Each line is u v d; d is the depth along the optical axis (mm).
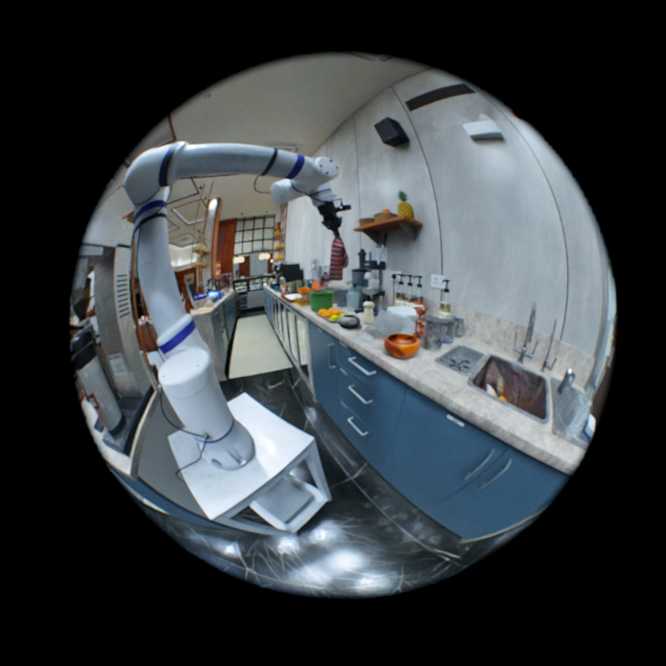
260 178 2909
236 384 1914
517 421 212
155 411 294
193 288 1919
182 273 7079
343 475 897
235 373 2151
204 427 217
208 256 3602
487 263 664
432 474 443
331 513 549
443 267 960
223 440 253
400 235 1214
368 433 883
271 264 10382
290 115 833
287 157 264
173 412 455
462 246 787
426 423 508
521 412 230
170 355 269
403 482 608
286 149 1868
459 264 846
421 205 943
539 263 336
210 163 144
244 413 475
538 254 324
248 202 4289
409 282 1157
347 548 246
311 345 1497
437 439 454
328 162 344
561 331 251
